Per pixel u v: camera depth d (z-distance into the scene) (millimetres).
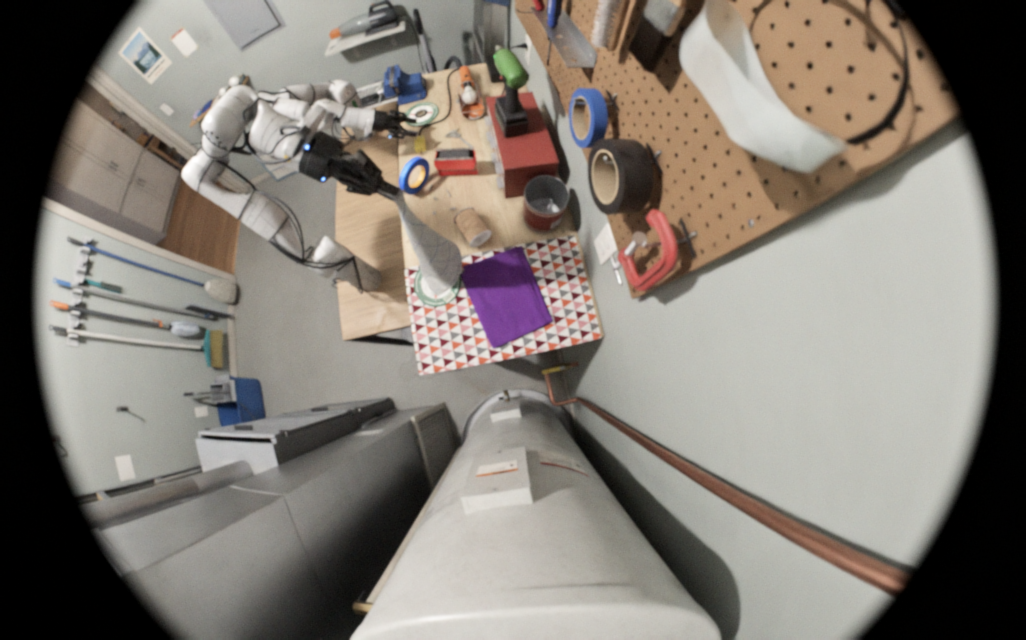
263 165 1702
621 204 358
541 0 427
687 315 395
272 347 1653
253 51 845
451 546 308
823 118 103
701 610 170
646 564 260
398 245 996
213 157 299
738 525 262
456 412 1611
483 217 877
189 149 1119
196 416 1078
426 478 1177
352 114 693
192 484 348
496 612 171
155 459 636
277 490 405
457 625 163
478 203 887
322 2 794
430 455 1269
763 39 116
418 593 214
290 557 314
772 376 231
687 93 237
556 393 1641
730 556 263
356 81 1440
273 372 1618
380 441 891
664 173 337
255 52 860
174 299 1078
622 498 832
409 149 931
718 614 241
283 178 1918
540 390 1644
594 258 775
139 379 694
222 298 1492
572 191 827
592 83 445
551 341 807
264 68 999
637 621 162
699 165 265
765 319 238
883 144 64
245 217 470
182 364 1072
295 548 340
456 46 1409
